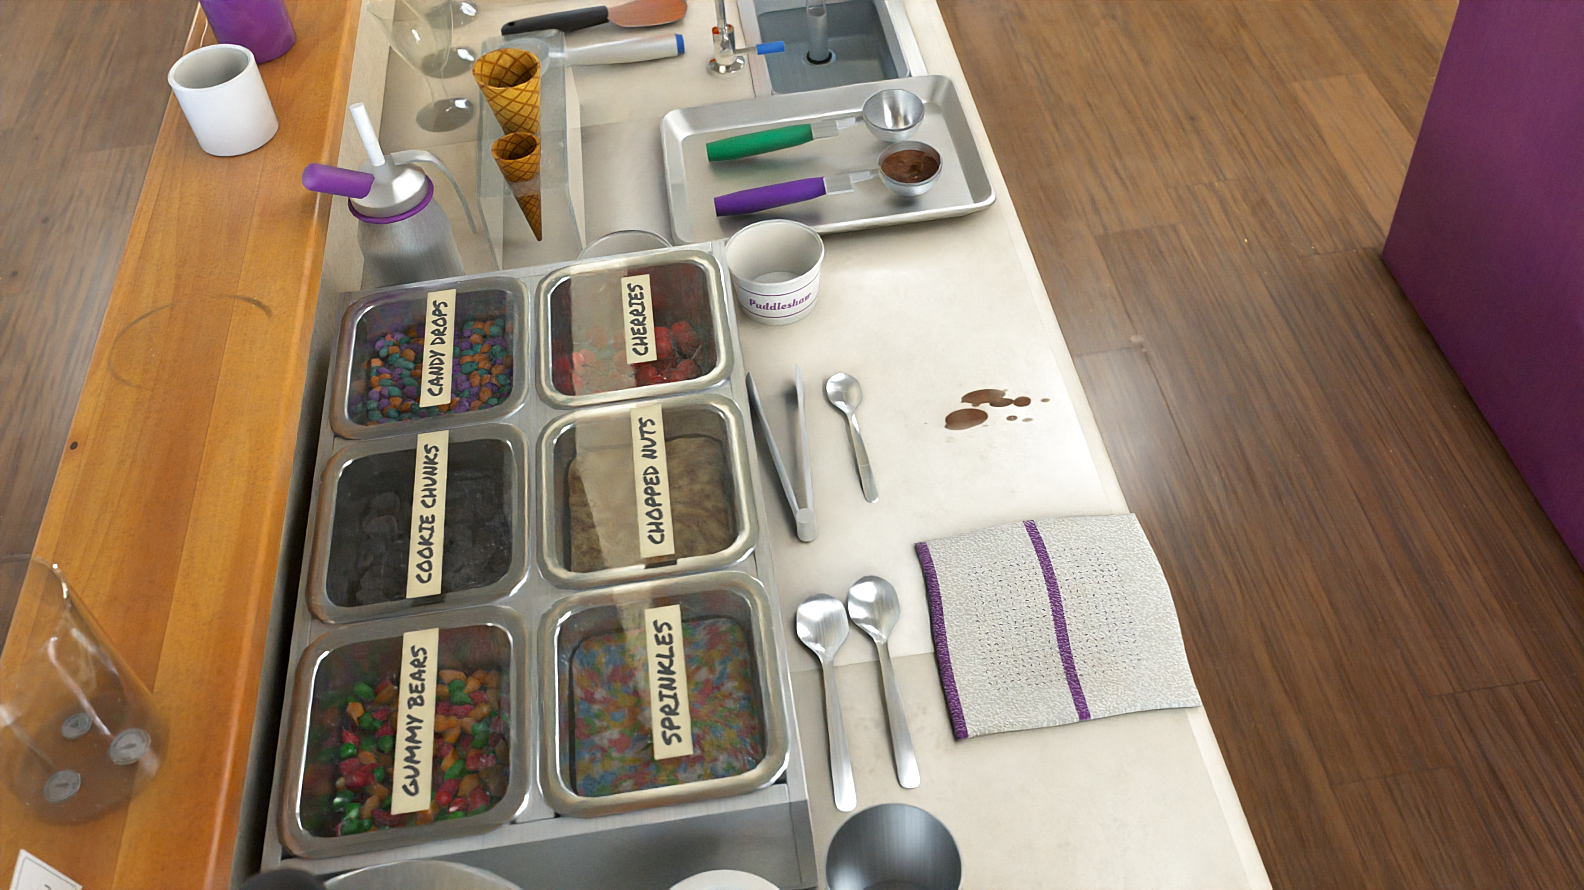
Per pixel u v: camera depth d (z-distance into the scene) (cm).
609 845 88.5
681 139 155.9
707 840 89.6
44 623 92.7
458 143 158.7
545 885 91.2
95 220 305.7
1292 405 245.3
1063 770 101.3
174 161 127.1
